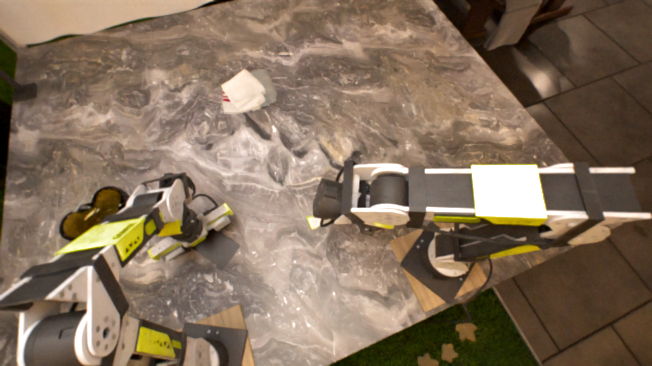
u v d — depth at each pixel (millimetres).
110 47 1068
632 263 1522
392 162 876
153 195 513
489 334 1379
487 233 505
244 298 706
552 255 762
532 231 415
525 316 1406
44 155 869
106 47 1068
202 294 709
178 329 668
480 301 1441
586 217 323
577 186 345
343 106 965
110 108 948
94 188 825
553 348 1349
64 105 951
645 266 1516
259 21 1141
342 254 755
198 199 816
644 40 2266
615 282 1480
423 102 978
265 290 715
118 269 354
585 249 1551
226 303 701
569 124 1906
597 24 2340
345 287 721
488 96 993
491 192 362
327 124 933
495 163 880
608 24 2342
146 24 1125
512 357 1339
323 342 668
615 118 1933
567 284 1472
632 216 316
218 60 1048
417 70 1040
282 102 969
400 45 1095
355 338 673
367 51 1078
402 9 1186
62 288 279
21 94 952
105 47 1068
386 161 877
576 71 2113
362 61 1056
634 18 2379
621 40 2262
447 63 1058
